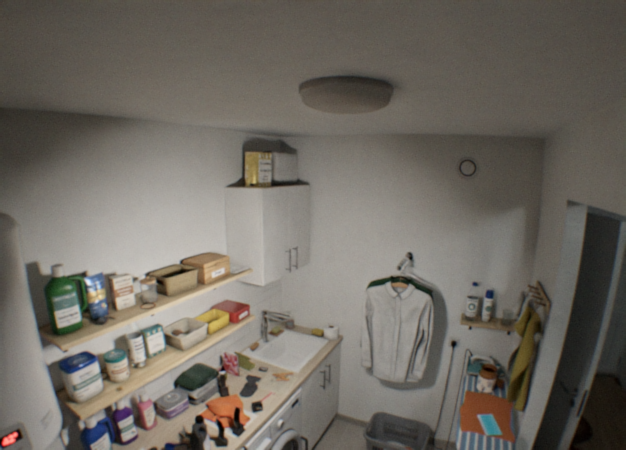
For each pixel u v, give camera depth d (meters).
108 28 0.491
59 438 1.164
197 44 0.620
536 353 1.584
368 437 2.328
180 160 1.791
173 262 1.807
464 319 2.159
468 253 2.197
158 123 1.622
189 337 1.667
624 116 0.756
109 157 1.389
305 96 0.979
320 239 2.673
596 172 0.989
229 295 2.280
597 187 0.976
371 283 2.293
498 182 2.047
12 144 0.990
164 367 1.476
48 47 0.524
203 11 0.475
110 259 1.439
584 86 0.740
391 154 2.335
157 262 1.703
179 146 1.773
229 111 1.442
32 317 0.834
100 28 0.486
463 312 2.261
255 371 2.155
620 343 2.999
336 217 2.587
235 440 1.509
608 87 0.709
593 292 1.543
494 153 2.032
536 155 1.915
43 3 0.368
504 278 2.108
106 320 1.239
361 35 0.591
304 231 2.569
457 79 0.845
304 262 2.611
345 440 2.577
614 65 0.559
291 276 2.842
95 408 1.121
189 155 1.849
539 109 1.096
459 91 0.975
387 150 2.343
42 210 1.126
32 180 1.078
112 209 1.432
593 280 1.555
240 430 1.544
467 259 2.205
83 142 1.261
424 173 2.254
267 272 2.154
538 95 0.905
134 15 0.459
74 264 1.270
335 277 2.663
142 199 1.586
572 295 1.388
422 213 2.300
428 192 2.261
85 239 1.314
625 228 1.332
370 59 0.734
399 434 2.599
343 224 2.570
